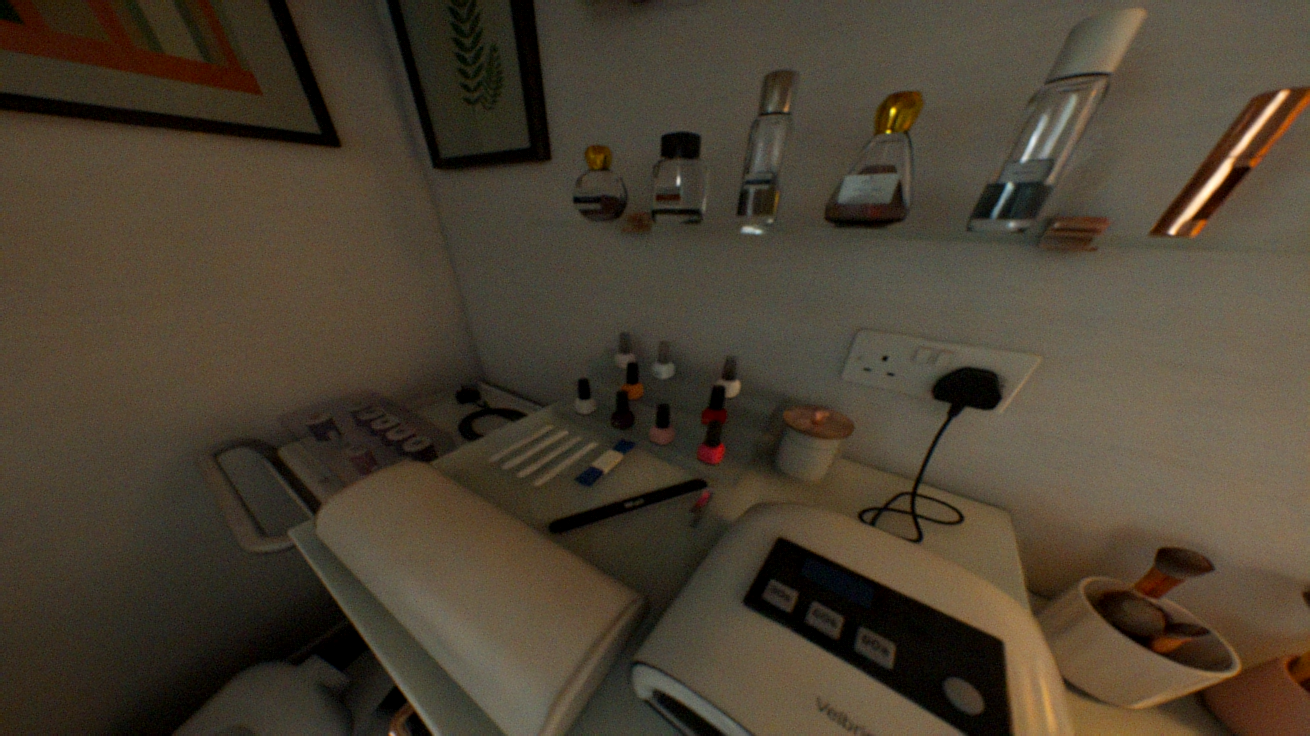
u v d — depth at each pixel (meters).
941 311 0.355
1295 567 0.303
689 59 0.373
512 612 0.246
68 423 0.489
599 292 0.598
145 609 0.617
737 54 0.349
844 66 0.312
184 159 0.486
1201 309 0.267
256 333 0.602
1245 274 0.250
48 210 0.426
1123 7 0.229
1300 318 0.246
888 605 0.219
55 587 0.532
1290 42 0.206
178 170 0.486
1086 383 0.321
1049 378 0.333
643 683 0.214
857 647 0.196
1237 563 0.321
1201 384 0.284
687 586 0.259
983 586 0.238
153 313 0.512
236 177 0.527
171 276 0.513
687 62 0.375
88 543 0.541
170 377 0.546
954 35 0.272
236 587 0.710
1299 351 0.253
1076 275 0.294
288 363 0.649
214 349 0.571
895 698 0.178
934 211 0.324
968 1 0.261
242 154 0.523
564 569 0.279
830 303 0.408
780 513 0.296
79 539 0.533
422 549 0.292
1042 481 0.375
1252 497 0.298
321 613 0.865
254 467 0.665
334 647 0.904
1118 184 0.262
